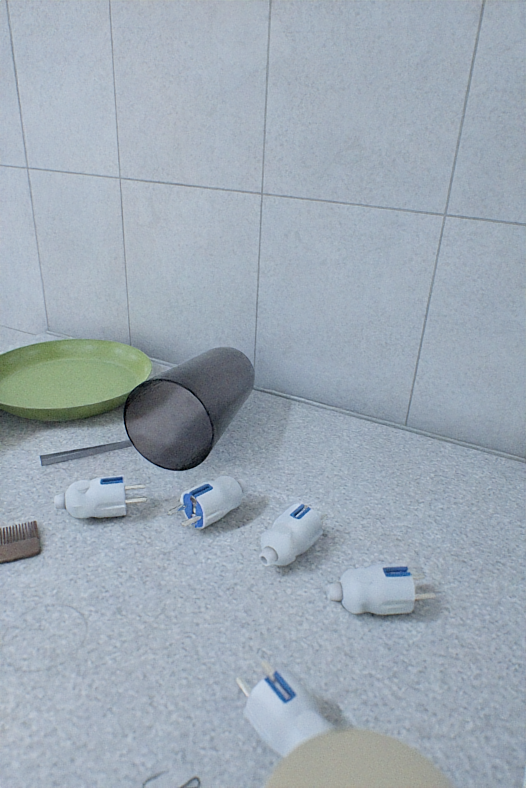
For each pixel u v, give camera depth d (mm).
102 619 382
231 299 683
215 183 632
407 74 502
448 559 452
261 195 612
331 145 557
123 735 311
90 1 615
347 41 514
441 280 559
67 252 777
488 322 554
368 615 396
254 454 579
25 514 477
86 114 675
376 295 596
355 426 642
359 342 627
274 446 595
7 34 683
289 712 294
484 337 561
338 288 613
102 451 564
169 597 403
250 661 358
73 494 455
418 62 494
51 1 638
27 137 731
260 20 542
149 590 408
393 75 508
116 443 572
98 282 772
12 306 876
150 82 621
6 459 549
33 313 859
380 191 553
